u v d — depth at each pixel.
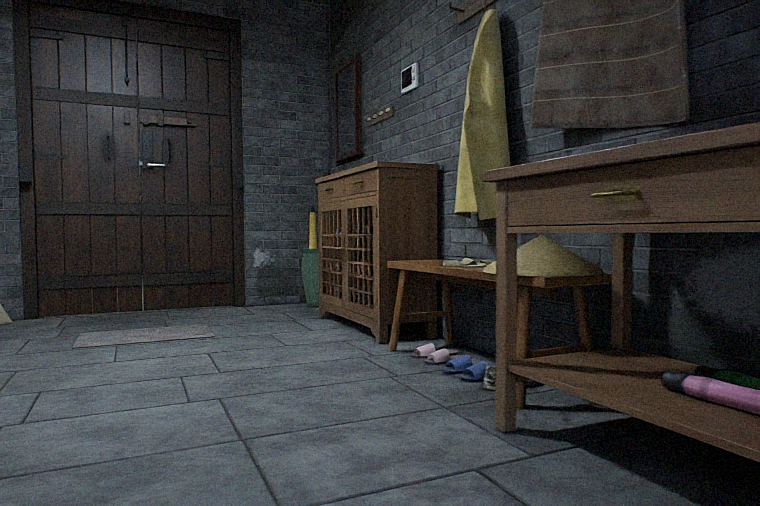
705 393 1.193
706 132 0.968
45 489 1.231
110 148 3.877
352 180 3.107
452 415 1.716
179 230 4.093
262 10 4.274
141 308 4.004
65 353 2.637
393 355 2.562
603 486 1.233
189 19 4.053
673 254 1.696
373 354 2.587
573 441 1.498
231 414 1.736
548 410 1.760
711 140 0.960
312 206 4.509
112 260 3.911
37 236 3.713
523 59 2.318
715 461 1.364
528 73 2.285
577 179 1.288
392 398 1.896
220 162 4.195
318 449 1.451
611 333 1.781
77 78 3.775
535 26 2.240
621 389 1.303
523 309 1.801
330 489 1.224
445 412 1.745
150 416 1.720
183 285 4.120
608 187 1.204
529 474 1.296
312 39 4.455
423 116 3.108
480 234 2.626
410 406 1.808
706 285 1.595
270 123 4.336
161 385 2.072
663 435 1.540
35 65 3.670
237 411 1.765
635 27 1.785
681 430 1.066
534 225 1.432
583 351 1.720
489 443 1.486
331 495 1.196
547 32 2.036
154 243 4.024
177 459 1.391
